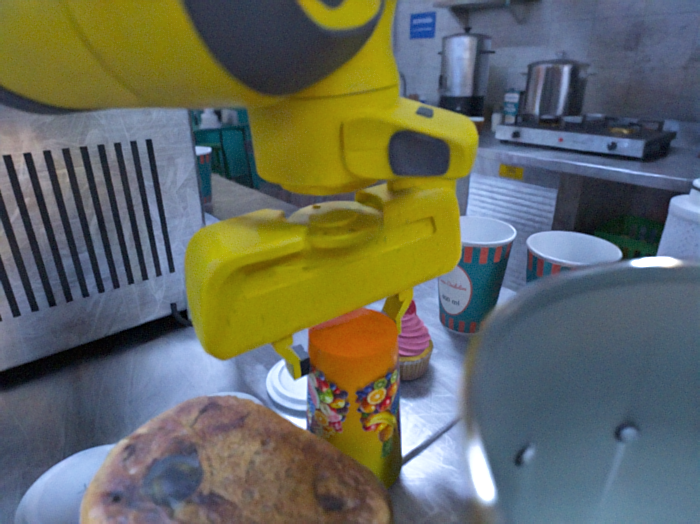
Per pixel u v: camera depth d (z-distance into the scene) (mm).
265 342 279
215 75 139
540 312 139
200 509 221
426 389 445
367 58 219
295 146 230
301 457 250
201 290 240
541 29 2125
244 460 247
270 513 220
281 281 271
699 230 348
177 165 507
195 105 167
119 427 400
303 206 3003
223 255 237
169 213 517
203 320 248
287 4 131
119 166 467
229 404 287
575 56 2041
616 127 1670
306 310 285
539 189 1696
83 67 154
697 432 173
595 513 198
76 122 431
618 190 1851
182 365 484
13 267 432
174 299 552
